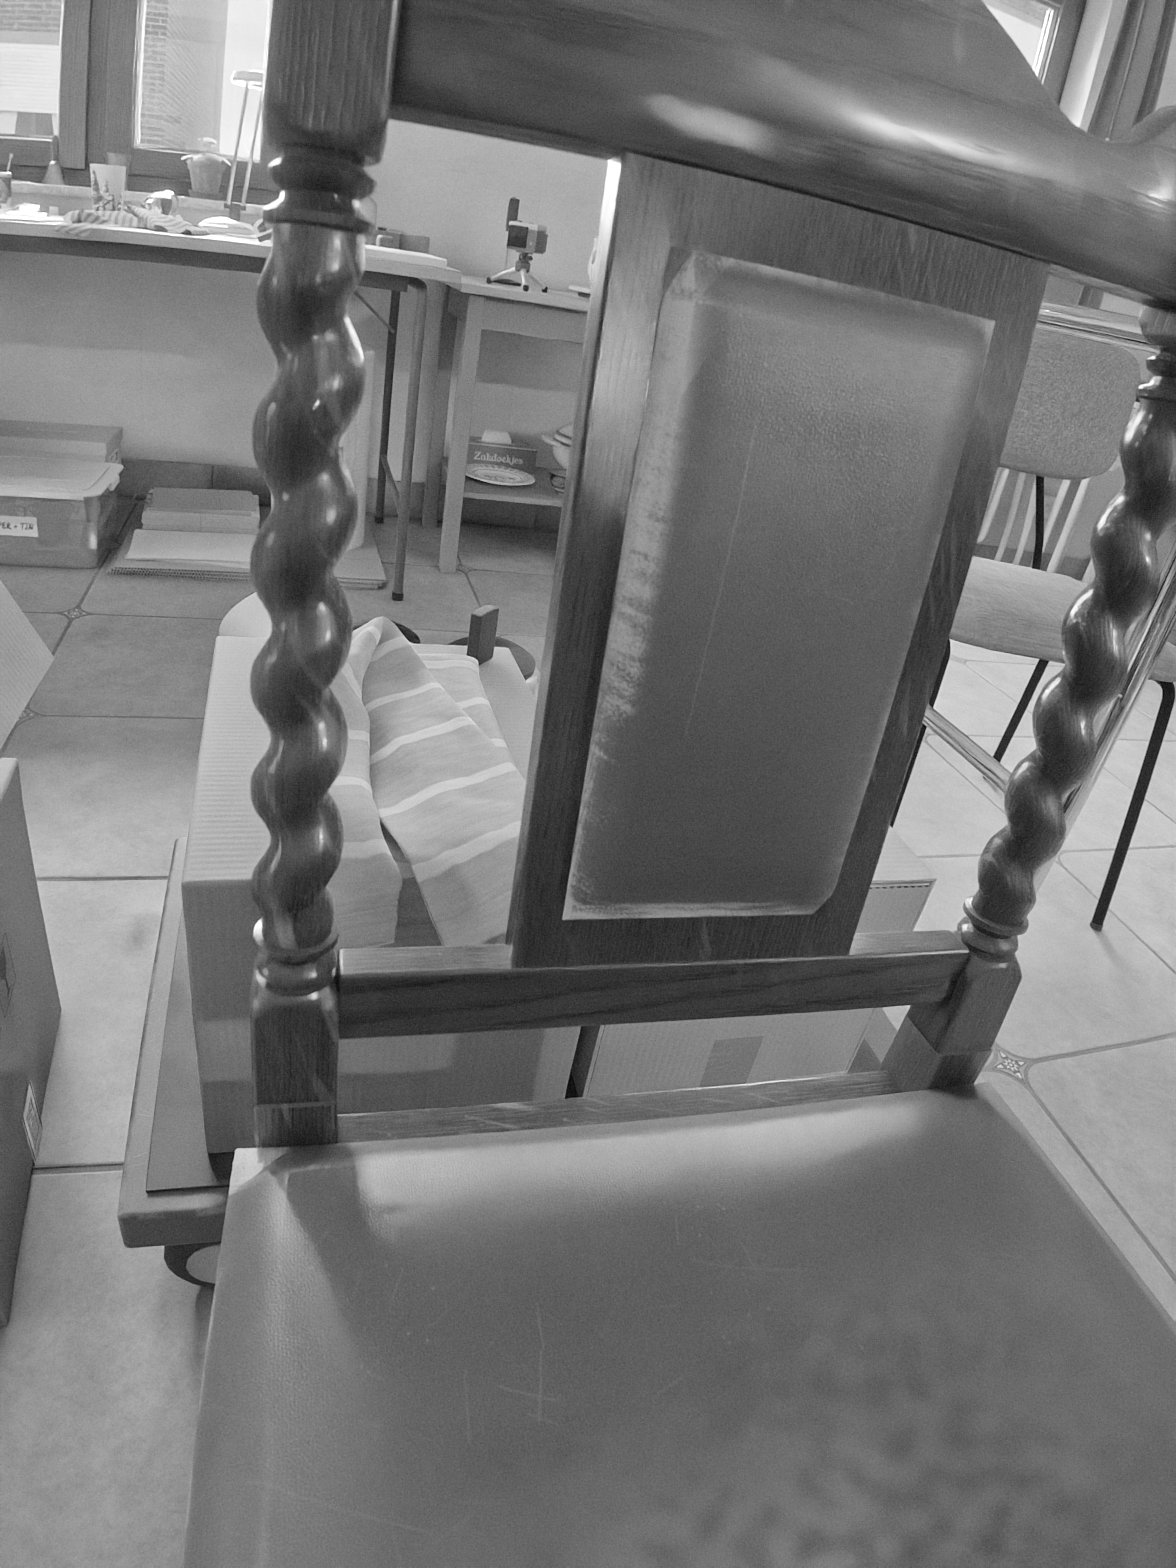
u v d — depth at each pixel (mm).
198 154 2199
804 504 315
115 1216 777
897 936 460
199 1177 656
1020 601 1362
